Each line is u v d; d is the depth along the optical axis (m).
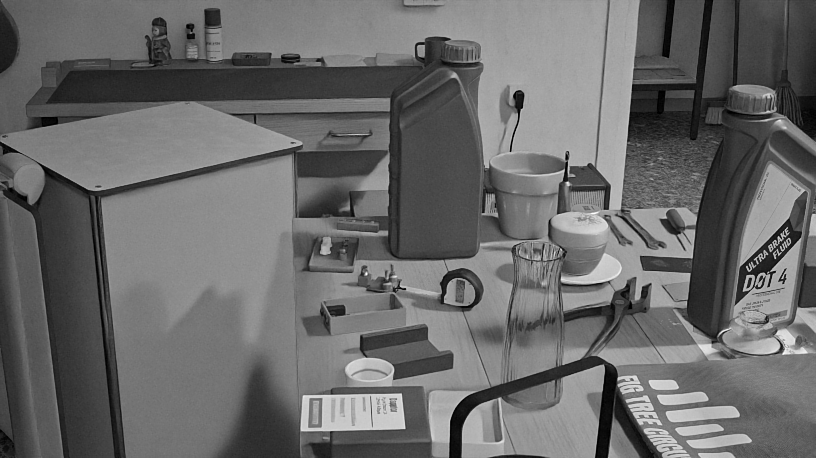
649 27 5.619
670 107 5.781
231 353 2.140
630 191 4.542
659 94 5.701
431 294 1.661
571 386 1.414
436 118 1.715
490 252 1.843
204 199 1.993
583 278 1.713
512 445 1.284
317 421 1.181
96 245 1.876
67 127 2.180
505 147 3.627
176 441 2.109
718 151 1.513
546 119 3.607
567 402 1.375
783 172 1.462
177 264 1.993
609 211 2.042
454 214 1.777
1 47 3.211
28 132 2.143
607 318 1.607
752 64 5.758
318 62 3.300
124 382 1.987
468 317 1.604
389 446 1.151
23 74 3.357
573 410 1.357
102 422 2.065
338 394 1.238
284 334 2.221
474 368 1.456
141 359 1.998
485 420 1.326
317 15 3.395
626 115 3.678
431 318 1.599
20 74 3.356
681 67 5.719
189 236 1.994
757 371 1.385
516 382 0.722
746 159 1.453
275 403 2.259
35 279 1.873
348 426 1.173
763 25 5.686
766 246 1.499
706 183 1.526
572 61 3.544
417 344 1.511
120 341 1.956
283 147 2.071
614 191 3.776
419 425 1.178
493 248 1.860
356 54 3.454
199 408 2.124
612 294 1.688
